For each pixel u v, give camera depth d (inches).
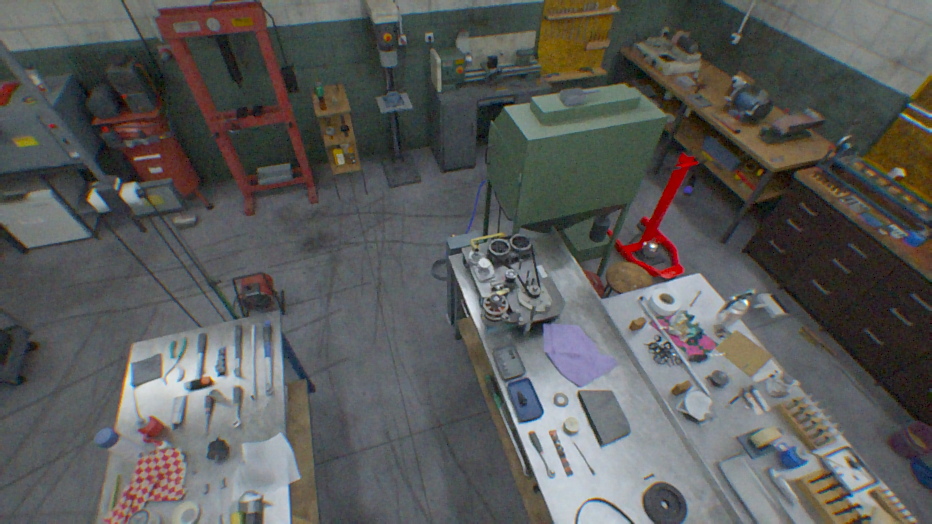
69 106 121.79
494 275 90.10
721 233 155.52
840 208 113.88
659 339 86.28
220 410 75.22
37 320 125.20
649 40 172.92
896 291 107.03
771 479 69.84
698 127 166.69
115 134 125.59
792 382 76.34
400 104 147.66
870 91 122.65
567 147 91.57
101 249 143.77
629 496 67.36
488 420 108.95
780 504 66.61
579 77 177.22
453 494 97.67
